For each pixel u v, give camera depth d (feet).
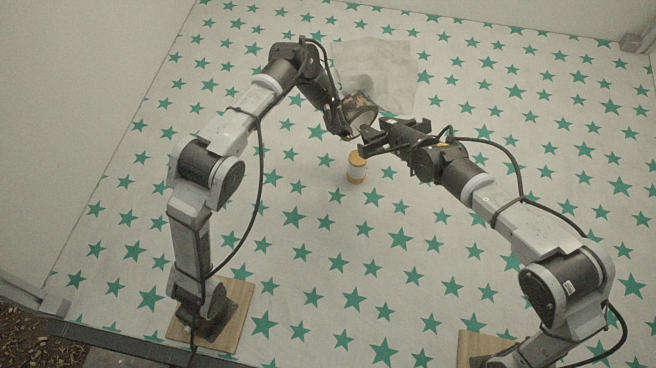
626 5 4.060
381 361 2.953
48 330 3.068
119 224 3.445
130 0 3.595
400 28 4.488
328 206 3.514
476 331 3.045
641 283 3.204
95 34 3.260
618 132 3.853
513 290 3.182
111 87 3.565
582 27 4.341
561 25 4.372
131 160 3.730
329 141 3.818
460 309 3.118
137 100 3.970
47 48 2.839
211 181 2.092
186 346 3.004
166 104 4.021
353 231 3.409
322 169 3.681
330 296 3.166
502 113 3.958
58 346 5.748
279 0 4.700
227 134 2.150
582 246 1.831
